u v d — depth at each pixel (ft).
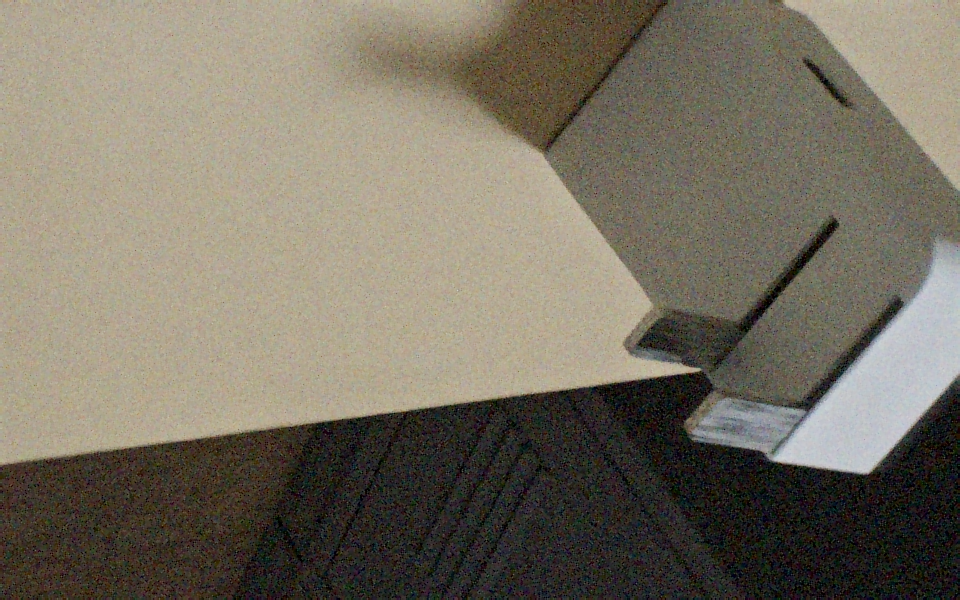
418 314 1.151
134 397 1.094
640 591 4.856
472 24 1.034
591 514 4.945
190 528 5.720
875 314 0.997
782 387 1.020
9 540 5.432
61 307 1.031
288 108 1.015
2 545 5.432
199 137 1.002
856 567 4.822
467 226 1.124
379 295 1.127
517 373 1.221
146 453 5.454
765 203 1.035
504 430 5.125
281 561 5.824
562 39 1.068
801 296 1.019
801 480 4.944
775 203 1.032
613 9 1.070
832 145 1.019
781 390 1.020
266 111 1.010
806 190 1.024
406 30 1.017
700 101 1.061
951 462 5.159
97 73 0.951
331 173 1.055
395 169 1.073
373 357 1.157
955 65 1.221
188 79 0.977
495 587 5.188
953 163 1.280
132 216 1.015
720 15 1.060
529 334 1.204
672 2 1.076
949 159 1.276
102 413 1.091
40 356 1.046
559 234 1.161
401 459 5.392
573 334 1.221
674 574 4.780
